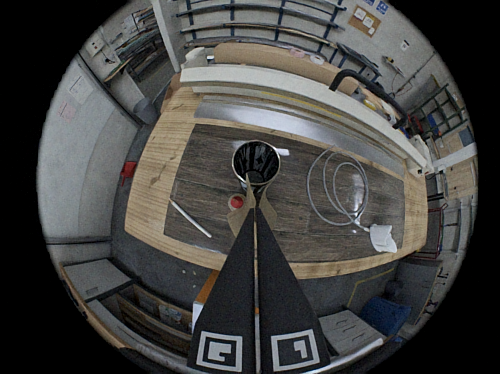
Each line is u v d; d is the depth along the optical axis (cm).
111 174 93.7
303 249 28.8
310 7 56.5
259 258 6.7
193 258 26.2
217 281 5.1
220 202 30.1
